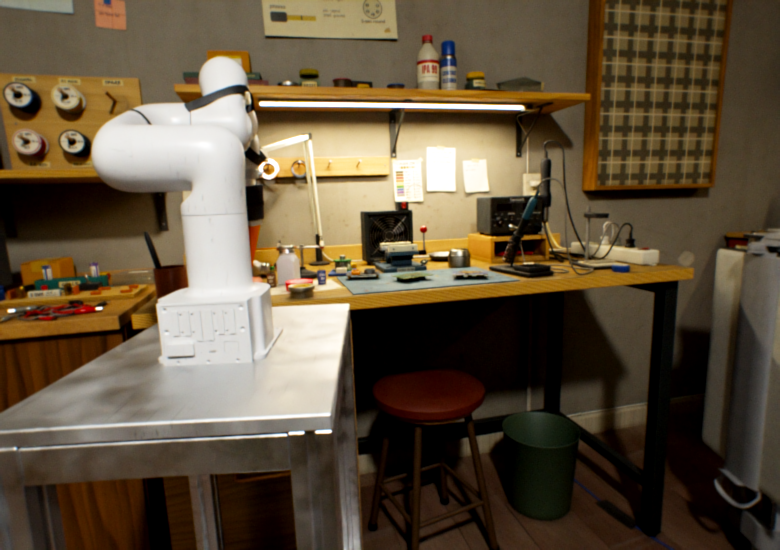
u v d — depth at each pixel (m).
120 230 1.422
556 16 1.656
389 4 1.507
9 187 1.335
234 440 0.412
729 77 1.873
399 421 1.754
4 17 1.274
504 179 1.704
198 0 1.377
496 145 1.676
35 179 1.168
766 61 1.903
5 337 0.848
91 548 0.960
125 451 0.409
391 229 1.478
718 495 1.546
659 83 1.727
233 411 0.421
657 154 1.775
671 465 1.721
